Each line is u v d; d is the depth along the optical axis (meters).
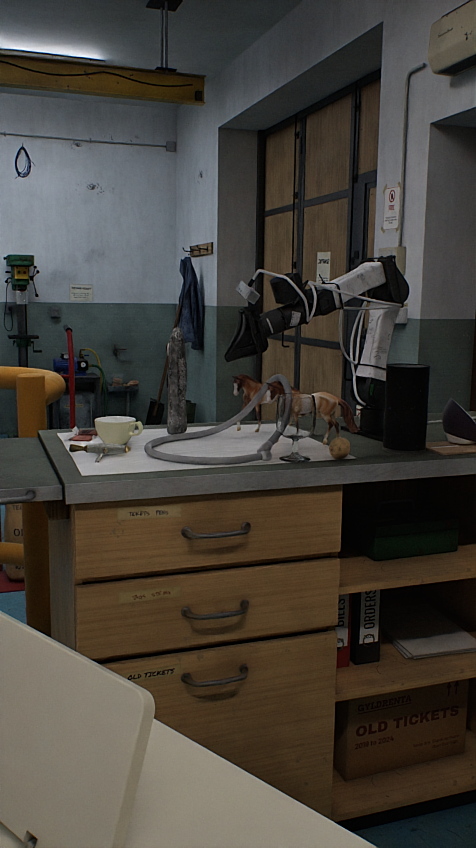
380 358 1.984
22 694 0.708
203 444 1.869
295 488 1.644
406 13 3.504
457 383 3.622
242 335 1.786
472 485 2.150
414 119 3.478
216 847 0.655
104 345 7.380
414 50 3.455
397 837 1.906
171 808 0.704
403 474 1.705
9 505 3.495
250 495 1.612
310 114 5.412
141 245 7.348
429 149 3.385
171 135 7.279
